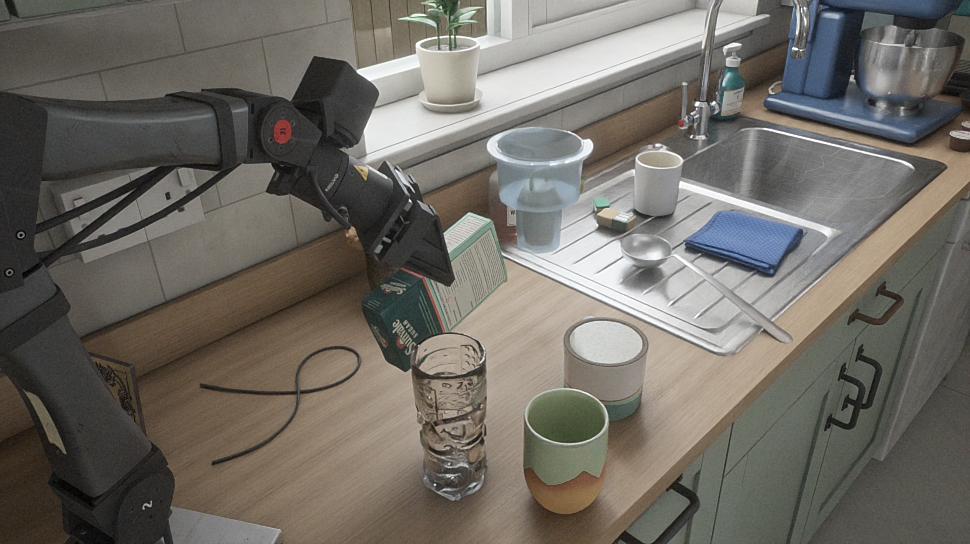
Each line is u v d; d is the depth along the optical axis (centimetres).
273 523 76.3
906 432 212.6
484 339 102.6
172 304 97.3
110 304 92.6
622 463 82.2
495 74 148.6
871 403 137.1
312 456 84.2
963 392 226.7
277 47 96.7
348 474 81.8
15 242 47.4
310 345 102.4
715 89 165.0
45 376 52.0
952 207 149.9
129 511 60.5
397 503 78.1
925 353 179.0
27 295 49.5
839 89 176.5
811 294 110.4
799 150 165.2
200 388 95.0
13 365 51.1
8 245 46.9
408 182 78.4
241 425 88.9
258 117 62.9
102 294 91.4
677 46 163.4
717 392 92.0
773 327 102.3
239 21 91.9
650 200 132.1
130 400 79.2
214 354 101.1
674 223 131.1
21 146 46.3
